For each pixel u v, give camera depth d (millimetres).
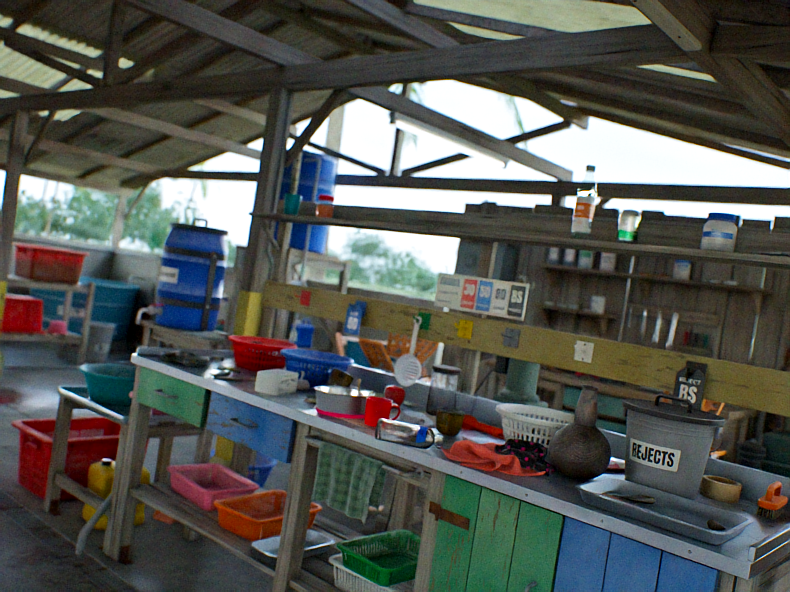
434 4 4172
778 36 2235
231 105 7645
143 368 3052
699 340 5023
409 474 2083
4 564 2920
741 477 2135
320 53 6828
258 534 2719
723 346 4920
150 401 3000
